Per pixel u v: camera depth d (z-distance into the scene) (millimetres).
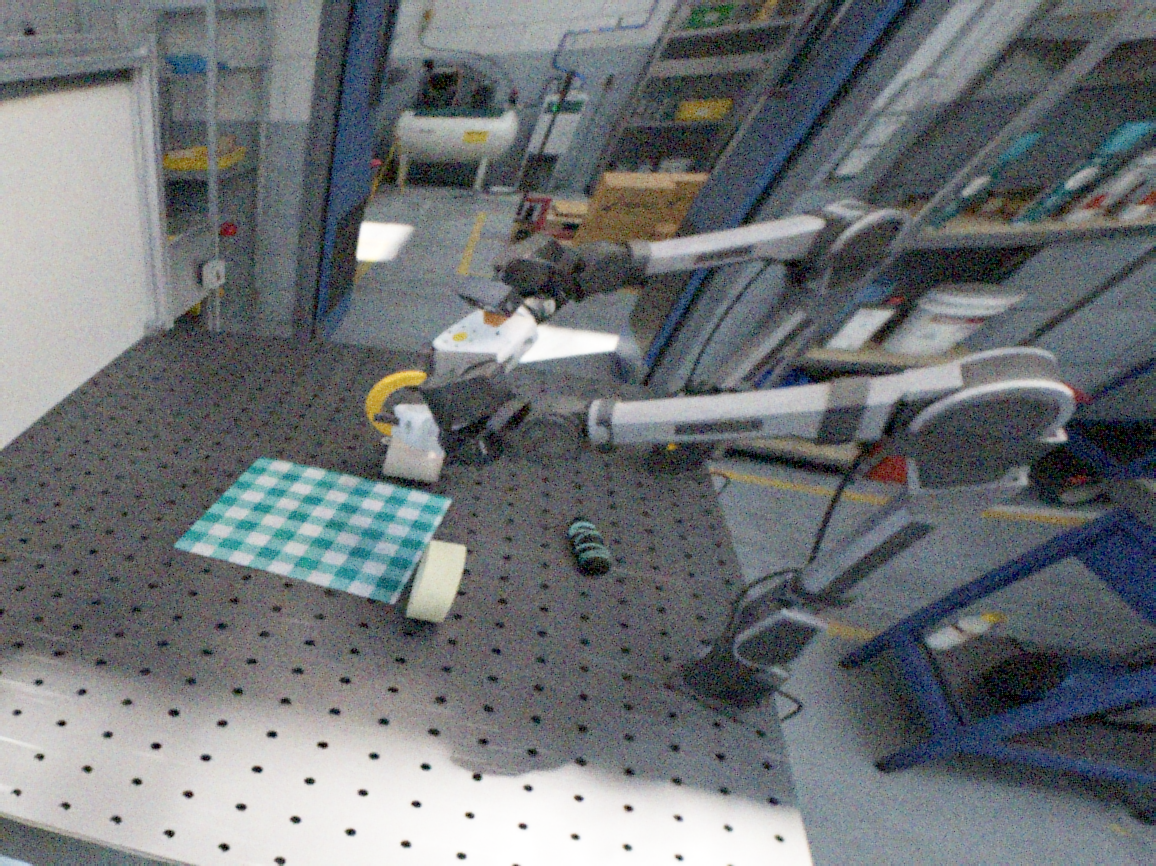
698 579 842
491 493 979
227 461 1046
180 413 1169
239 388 1230
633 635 773
